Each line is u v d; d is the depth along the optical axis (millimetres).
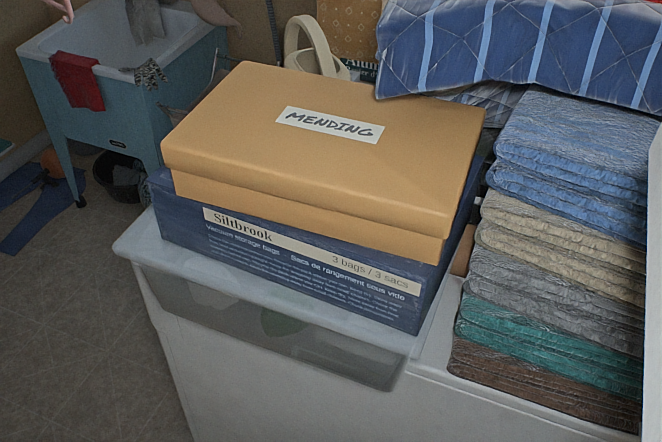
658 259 178
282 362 796
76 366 2100
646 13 405
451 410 709
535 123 471
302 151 515
